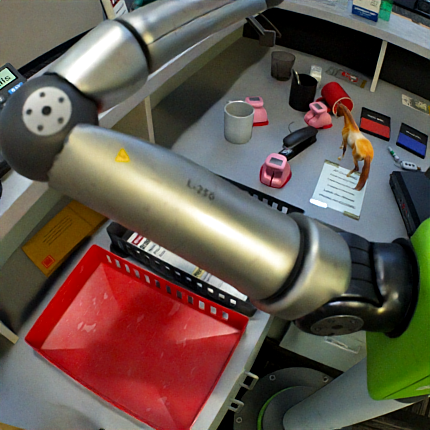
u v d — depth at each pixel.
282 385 1.399
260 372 1.485
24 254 0.756
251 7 0.364
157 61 0.313
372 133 1.036
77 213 0.818
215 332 0.654
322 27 1.289
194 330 0.656
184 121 1.059
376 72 1.154
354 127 0.858
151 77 0.709
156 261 0.743
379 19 1.080
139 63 0.290
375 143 1.019
